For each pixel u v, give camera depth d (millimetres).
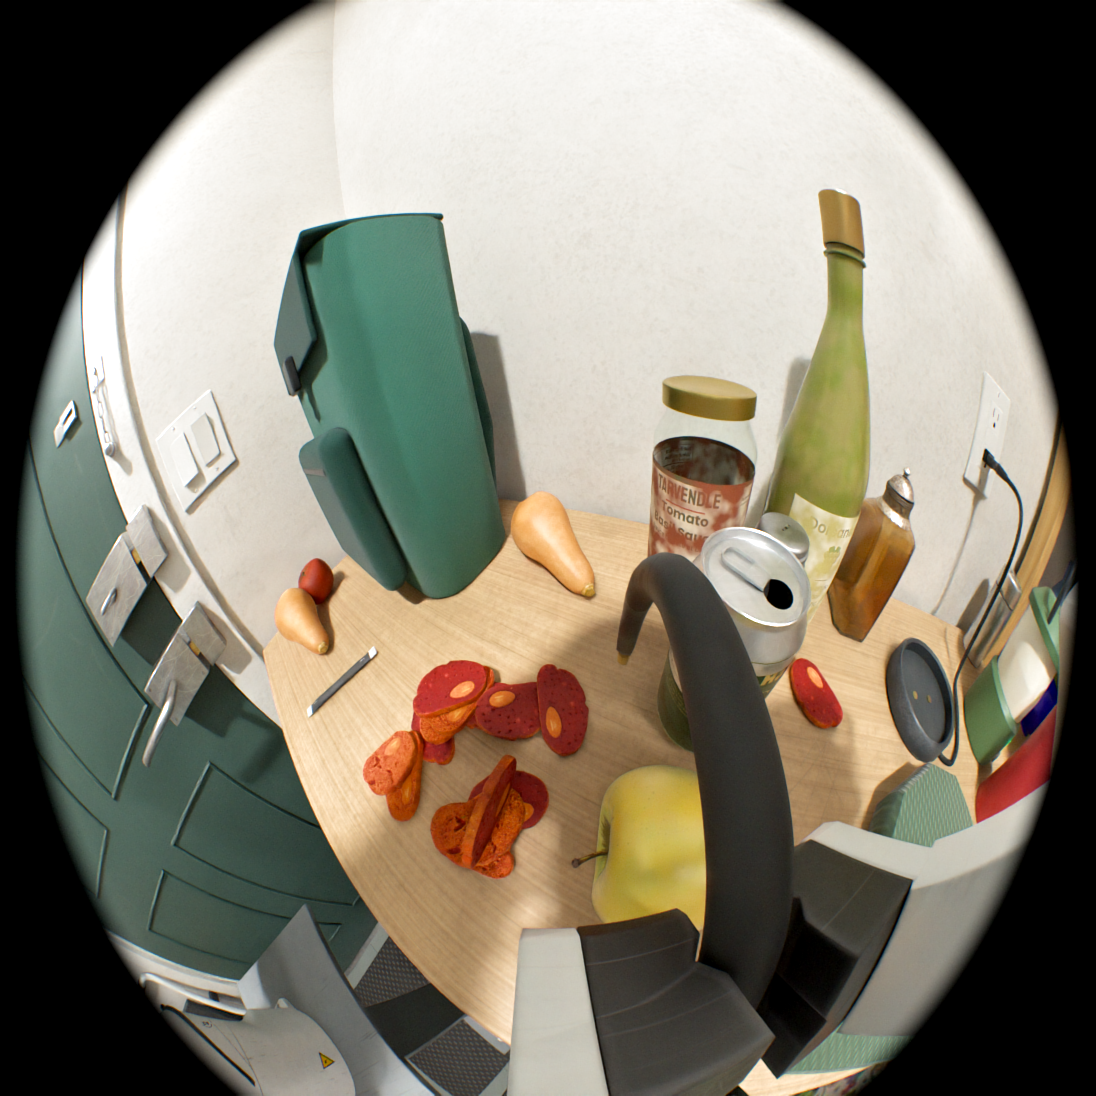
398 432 199
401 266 142
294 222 154
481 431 282
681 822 81
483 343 316
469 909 114
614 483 349
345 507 207
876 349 89
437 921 107
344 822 151
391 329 160
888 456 126
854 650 157
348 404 174
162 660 124
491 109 96
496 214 197
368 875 124
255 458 268
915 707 84
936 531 98
